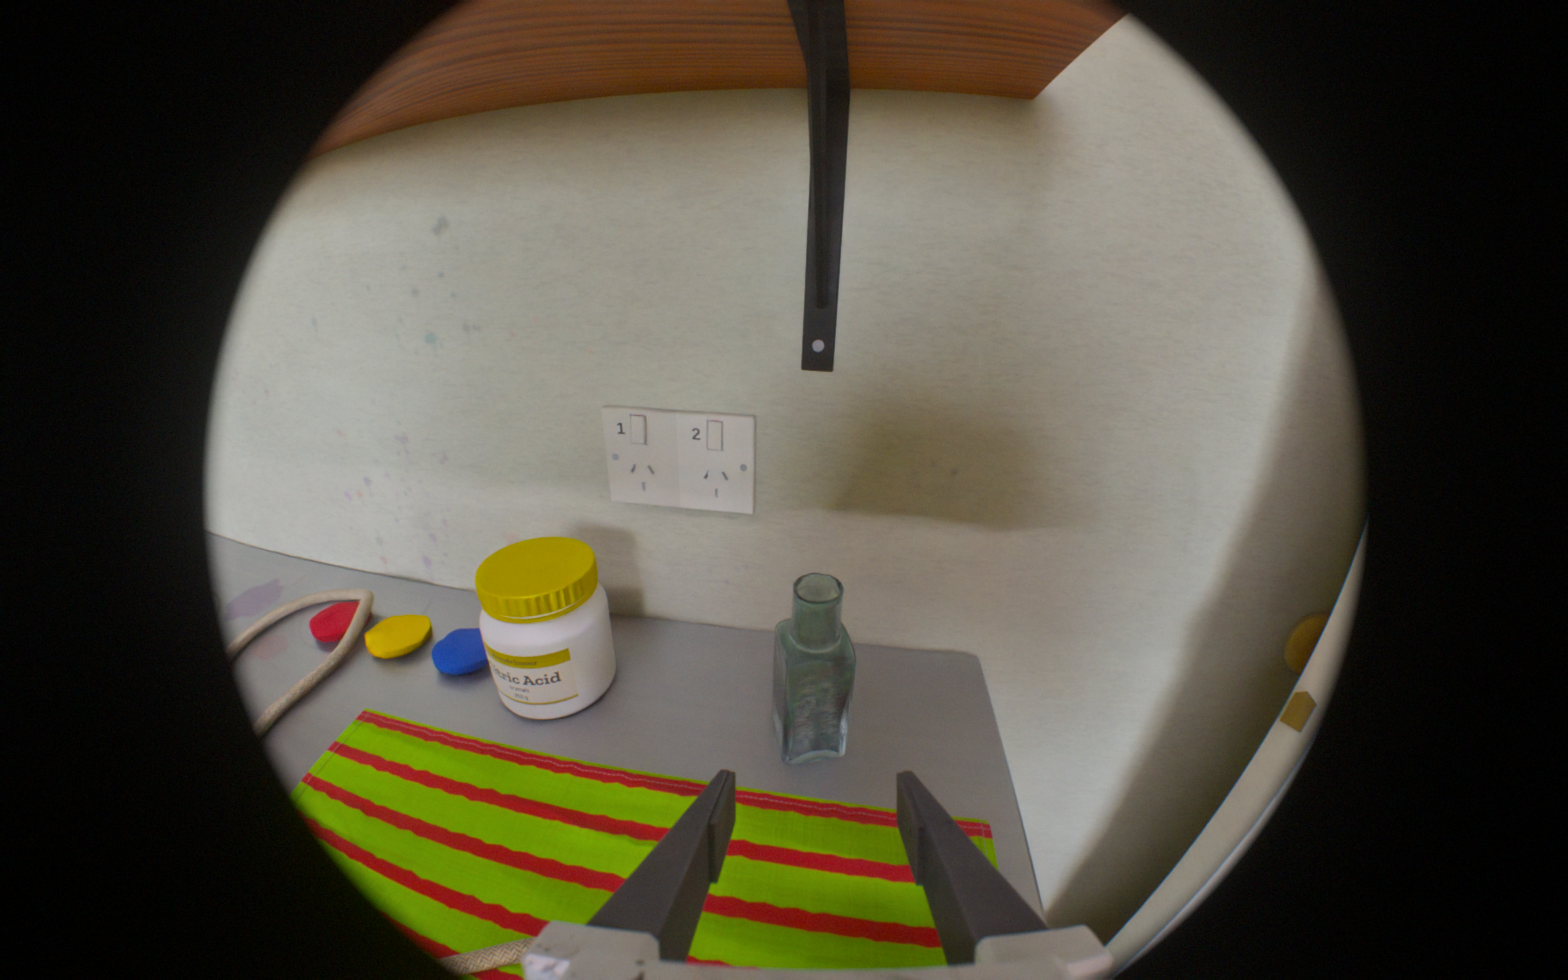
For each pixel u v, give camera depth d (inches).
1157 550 14.18
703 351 13.83
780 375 13.79
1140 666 15.78
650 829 10.53
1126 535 14.14
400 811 10.12
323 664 13.49
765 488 15.16
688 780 11.74
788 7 7.19
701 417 14.20
